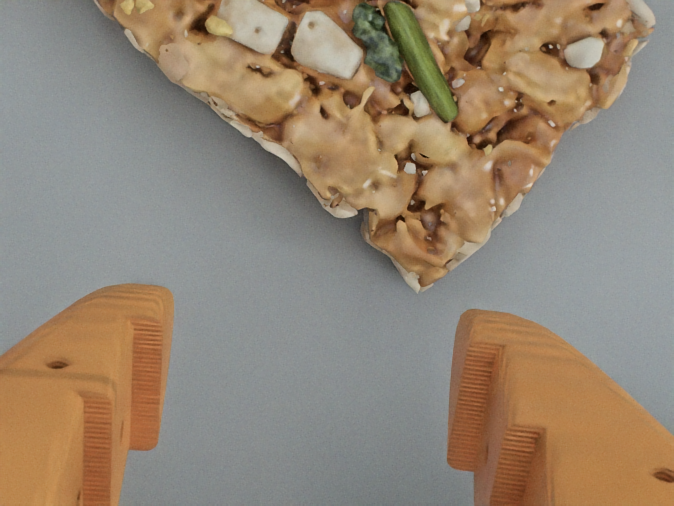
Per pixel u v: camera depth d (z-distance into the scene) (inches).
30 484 2.84
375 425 7.70
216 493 7.68
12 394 3.12
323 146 6.93
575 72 6.98
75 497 3.18
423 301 7.62
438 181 7.00
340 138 6.93
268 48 6.81
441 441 7.75
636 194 7.63
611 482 3.05
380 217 7.04
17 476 2.86
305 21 6.79
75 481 3.15
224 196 7.44
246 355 7.58
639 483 3.06
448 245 7.05
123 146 7.35
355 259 7.55
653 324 7.75
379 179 7.00
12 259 7.39
